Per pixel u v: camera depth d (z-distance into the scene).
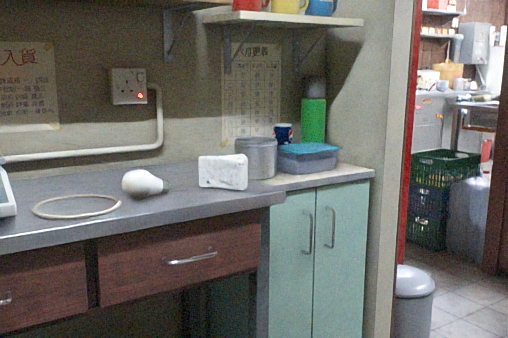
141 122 1.334
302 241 1.376
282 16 1.279
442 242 3.120
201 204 0.992
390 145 1.487
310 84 1.525
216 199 1.025
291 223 1.343
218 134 1.469
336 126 1.633
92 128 1.266
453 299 2.489
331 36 1.607
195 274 1.028
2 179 0.891
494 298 2.502
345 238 1.468
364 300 1.618
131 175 0.997
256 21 1.278
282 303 1.376
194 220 1.003
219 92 1.446
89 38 1.224
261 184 1.155
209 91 1.428
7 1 1.114
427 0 5.467
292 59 1.568
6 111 1.151
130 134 1.323
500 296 2.524
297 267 1.383
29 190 1.088
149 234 0.954
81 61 1.223
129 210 0.946
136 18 1.278
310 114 1.540
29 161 1.200
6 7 1.115
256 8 1.276
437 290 2.585
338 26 1.453
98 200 1.013
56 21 1.177
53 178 1.200
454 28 5.913
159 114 1.337
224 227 1.046
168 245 0.981
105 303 0.931
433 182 3.073
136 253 0.947
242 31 1.452
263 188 1.118
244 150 1.319
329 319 1.492
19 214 0.918
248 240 1.087
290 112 1.601
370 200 1.546
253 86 1.503
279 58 1.537
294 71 1.573
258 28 1.480
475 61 5.876
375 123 1.494
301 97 1.614
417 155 3.137
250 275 1.165
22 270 0.839
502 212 2.687
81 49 1.218
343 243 1.467
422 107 4.933
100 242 0.904
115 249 0.922
